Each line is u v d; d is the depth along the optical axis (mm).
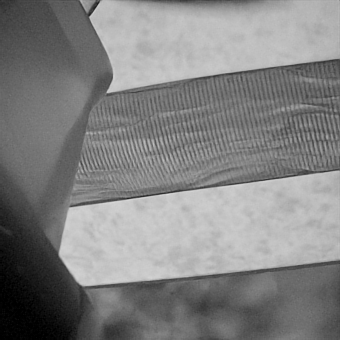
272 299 426
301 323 434
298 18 179
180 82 194
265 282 420
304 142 193
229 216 217
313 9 177
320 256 219
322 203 209
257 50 186
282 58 186
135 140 201
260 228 217
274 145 195
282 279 416
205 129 195
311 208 210
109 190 215
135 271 235
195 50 189
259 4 179
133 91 197
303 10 178
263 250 222
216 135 196
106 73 58
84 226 228
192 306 440
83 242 232
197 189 212
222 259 226
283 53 185
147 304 445
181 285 432
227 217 217
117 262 234
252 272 229
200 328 450
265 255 223
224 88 191
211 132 195
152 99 196
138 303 446
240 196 212
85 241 232
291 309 428
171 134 198
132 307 449
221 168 203
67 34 52
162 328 455
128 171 208
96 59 56
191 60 191
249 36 184
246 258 225
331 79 184
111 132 202
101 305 453
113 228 227
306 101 187
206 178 207
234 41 186
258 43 185
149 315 450
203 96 193
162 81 196
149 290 438
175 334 456
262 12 180
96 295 448
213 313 440
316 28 180
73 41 53
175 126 197
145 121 198
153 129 199
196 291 432
